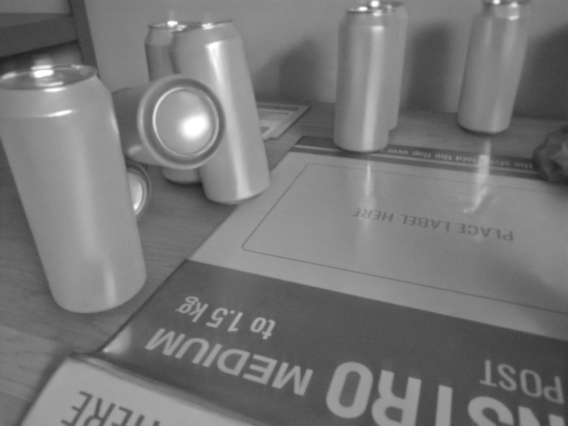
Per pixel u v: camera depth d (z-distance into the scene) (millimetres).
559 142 458
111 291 312
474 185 480
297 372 272
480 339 291
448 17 662
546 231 398
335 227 415
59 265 296
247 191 426
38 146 256
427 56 696
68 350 294
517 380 263
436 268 357
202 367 277
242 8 765
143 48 869
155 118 310
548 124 637
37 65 983
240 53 395
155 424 232
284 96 810
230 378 270
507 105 585
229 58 386
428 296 329
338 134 557
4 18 823
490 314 311
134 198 424
